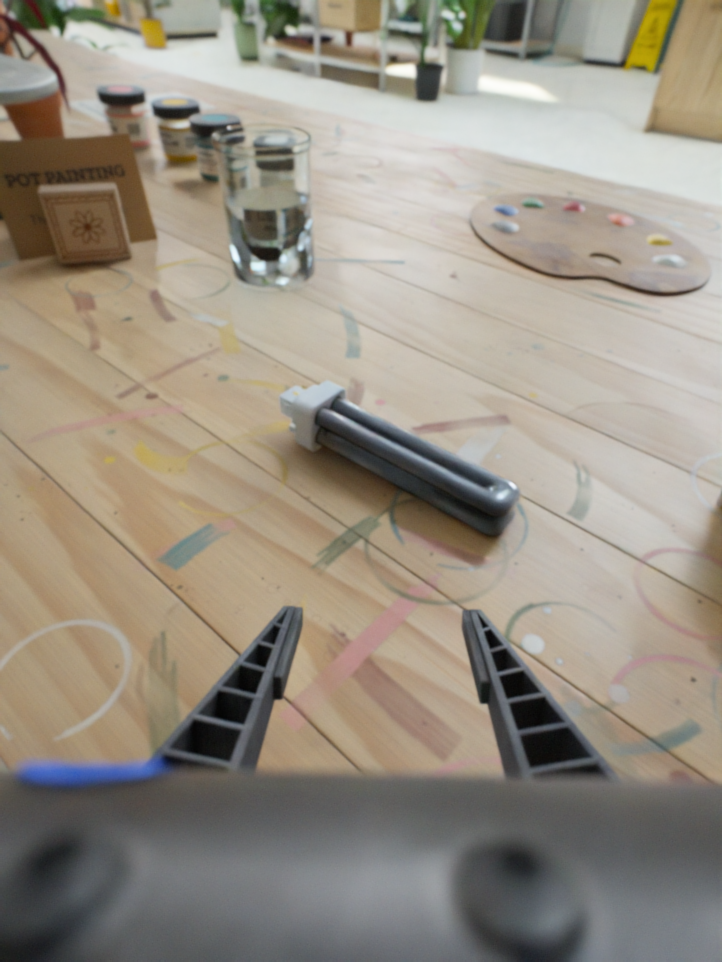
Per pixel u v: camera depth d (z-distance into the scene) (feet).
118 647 0.911
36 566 1.021
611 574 1.043
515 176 2.768
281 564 1.037
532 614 0.975
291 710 0.844
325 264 1.987
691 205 2.520
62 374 1.456
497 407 1.407
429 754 0.805
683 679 0.899
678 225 2.338
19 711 0.835
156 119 3.365
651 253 2.090
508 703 0.385
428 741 0.817
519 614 0.973
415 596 0.993
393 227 2.253
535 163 2.934
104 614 0.954
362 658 0.906
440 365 1.540
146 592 0.987
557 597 1.002
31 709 0.837
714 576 1.047
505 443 1.307
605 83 18.808
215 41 23.038
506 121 14.794
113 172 1.972
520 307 1.793
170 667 0.889
